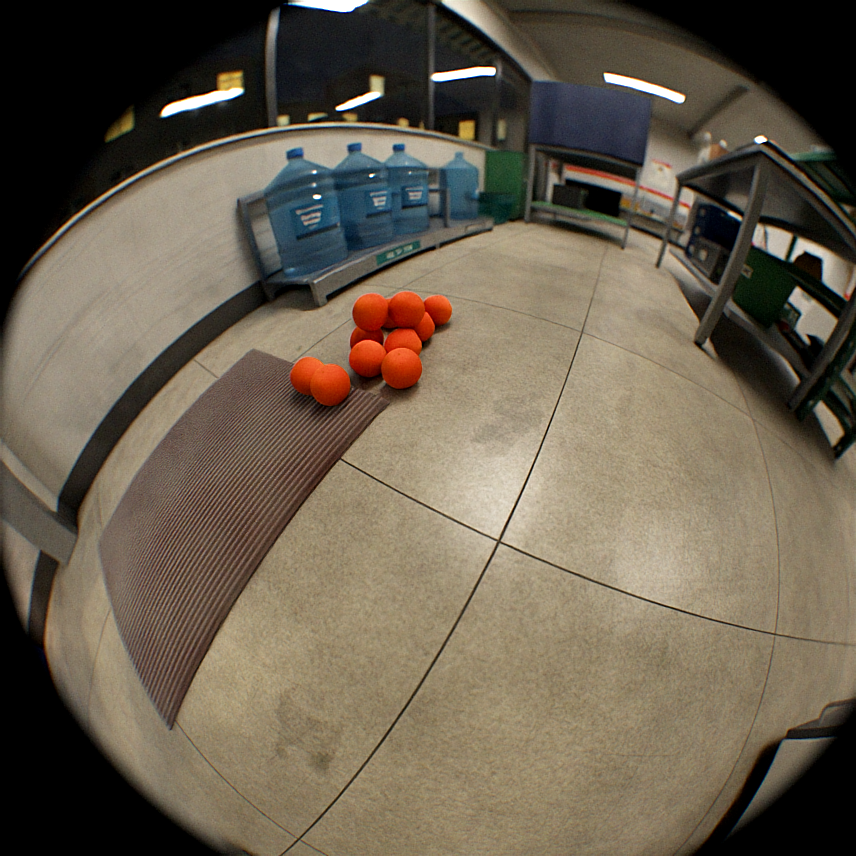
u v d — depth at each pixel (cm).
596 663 23.3
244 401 48.5
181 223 34.4
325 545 32.4
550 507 36.2
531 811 10.5
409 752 17.0
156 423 46.4
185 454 39.7
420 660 24.6
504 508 36.2
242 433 43.0
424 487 38.1
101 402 32.4
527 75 98.0
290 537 32.6
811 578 20.3
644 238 293.8
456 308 70.3
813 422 52.0
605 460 40.9
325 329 65.6
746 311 57.6
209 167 28.3
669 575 29.0
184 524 30.8
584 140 104.0
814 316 87.0
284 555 31.0
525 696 21.7
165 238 32.3
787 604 19.9
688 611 25.3
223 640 21.8
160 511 31.3
